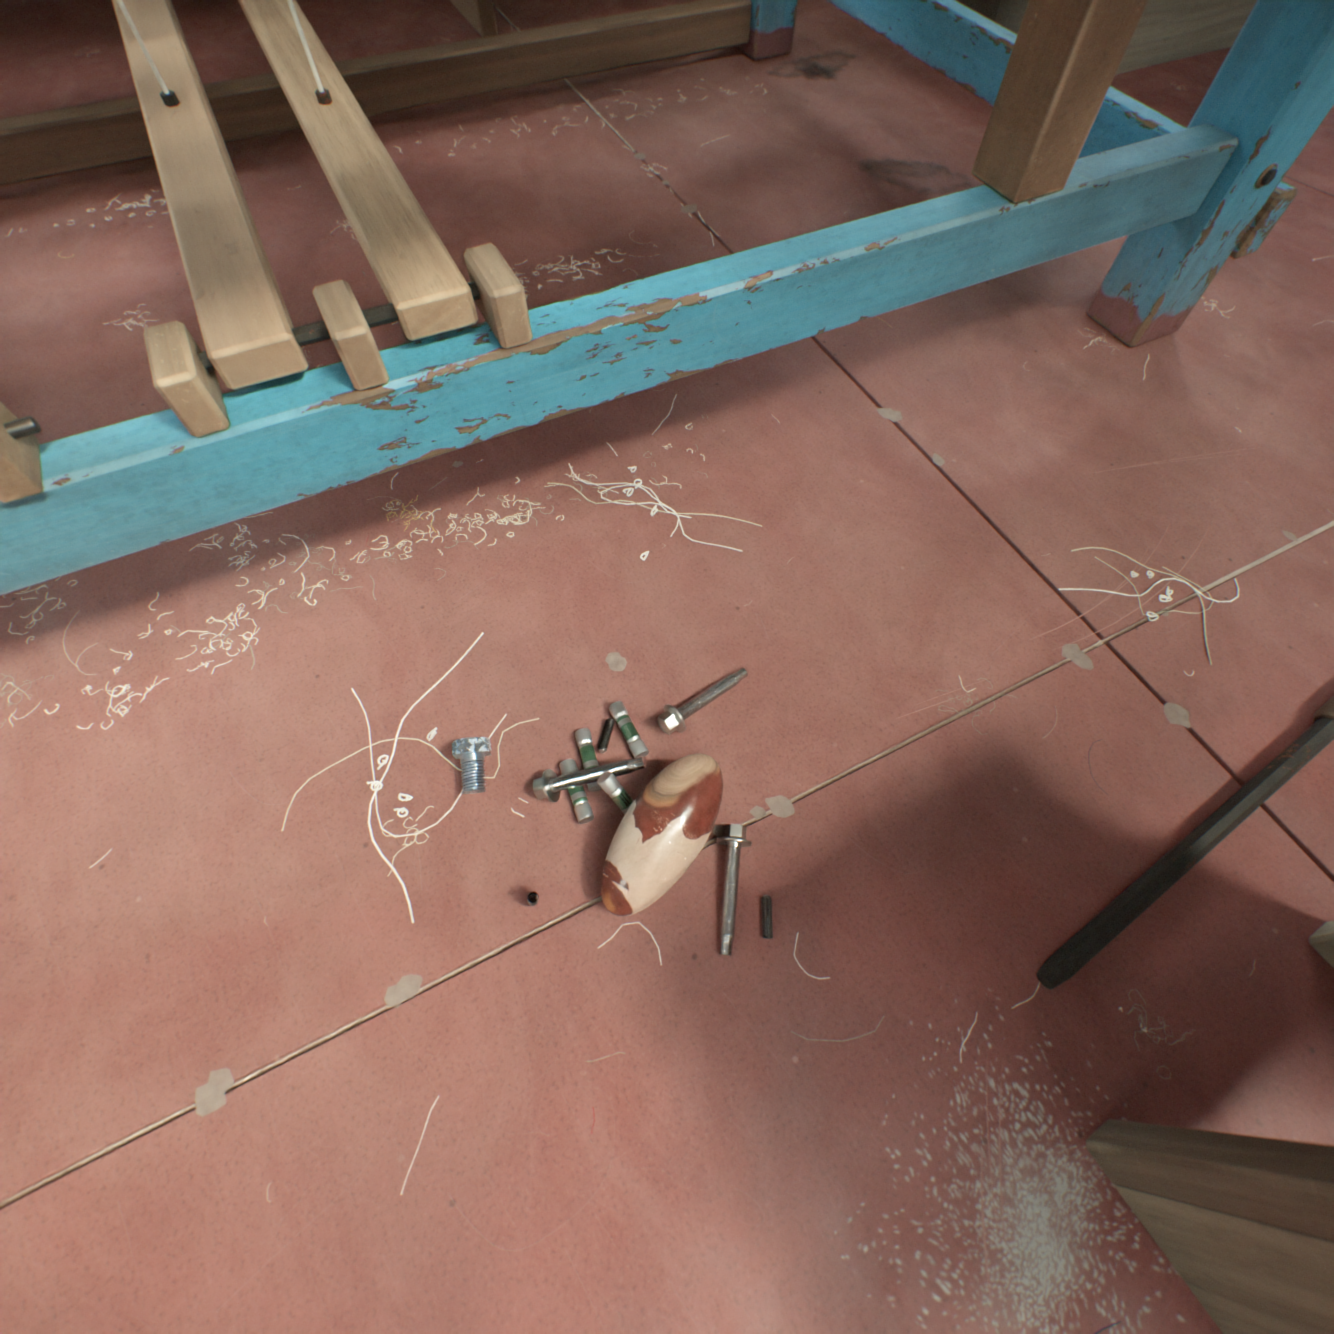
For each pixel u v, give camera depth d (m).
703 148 1.113
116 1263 0.410
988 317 0.899
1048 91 0.548
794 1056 0.471
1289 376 0.850
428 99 1.119
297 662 0.619
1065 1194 0.435
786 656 0.632
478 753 0.554
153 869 0.525
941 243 0.609
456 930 0.508
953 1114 0.456
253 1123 0.446
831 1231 0.424
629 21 1.166
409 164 1.069
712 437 0.776
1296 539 0.714
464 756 0.551
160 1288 0.405
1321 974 0.504
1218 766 0.585
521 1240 0.419
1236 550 0.707
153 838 0.537
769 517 0.717
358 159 0.558
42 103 1.147
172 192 0.527
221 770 0.566
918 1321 0.404
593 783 0.553
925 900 0.525
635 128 1.143
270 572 0.669
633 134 1.132
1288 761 0.566
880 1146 0.446
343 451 0.499
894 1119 0.454
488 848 0.538
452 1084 0.459
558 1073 0.463
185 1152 0.438
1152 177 0.668
